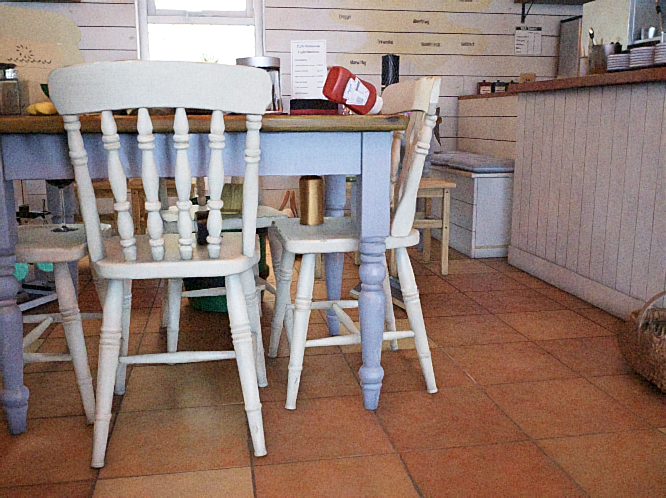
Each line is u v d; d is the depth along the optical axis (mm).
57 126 1426
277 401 1790
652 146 2306
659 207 2282
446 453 1506
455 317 2539
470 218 3604
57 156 1479
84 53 4430
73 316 1619
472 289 2955
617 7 2730
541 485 1372
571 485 1371
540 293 2889
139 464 1460
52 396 1819
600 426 1635
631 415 1694
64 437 1583
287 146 1556
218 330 2389
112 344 1442
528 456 1491
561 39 4941
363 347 1702
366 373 1703
